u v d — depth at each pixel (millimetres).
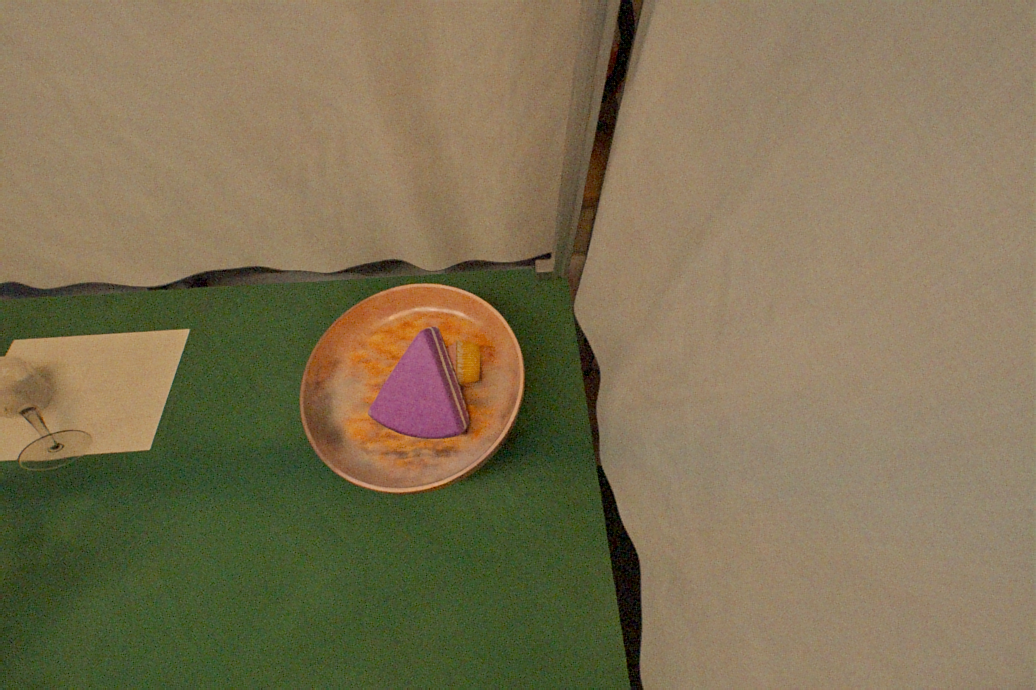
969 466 117
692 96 267
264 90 434
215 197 556
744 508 238
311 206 584
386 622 489
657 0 287
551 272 697
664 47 281
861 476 154
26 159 483
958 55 112
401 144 483
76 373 632
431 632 485
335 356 550
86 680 463
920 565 139
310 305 690
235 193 549
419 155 506
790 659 224
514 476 566
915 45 124
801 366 174
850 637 182
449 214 616
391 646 478
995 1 103
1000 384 107
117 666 469
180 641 480
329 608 495
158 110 436
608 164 518
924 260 120
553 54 420
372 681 464
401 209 581
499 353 561
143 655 473
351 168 537
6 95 424
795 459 189
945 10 115
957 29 112
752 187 209
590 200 716
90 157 498
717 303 246
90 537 529
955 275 113
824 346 160
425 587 506
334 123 473
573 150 468
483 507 548
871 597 166
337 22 363
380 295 561
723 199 243
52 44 379
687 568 362
